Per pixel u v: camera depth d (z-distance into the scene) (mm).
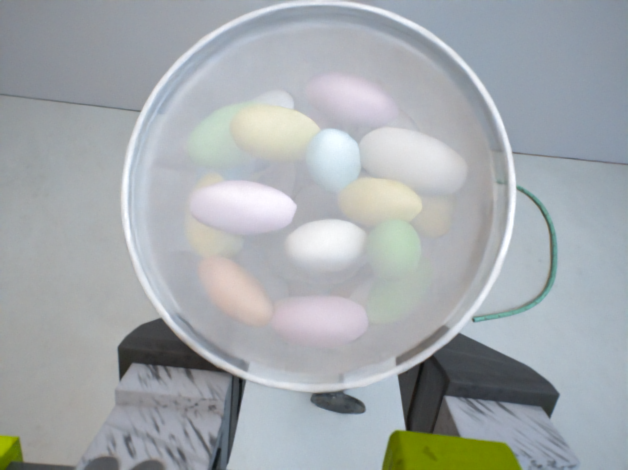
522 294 468
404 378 119
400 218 89
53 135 610
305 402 394
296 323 96
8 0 525
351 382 73
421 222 101
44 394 395
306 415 388
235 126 86
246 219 86
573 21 447
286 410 390
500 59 492
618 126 547
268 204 86
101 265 480
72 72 605
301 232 88
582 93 515
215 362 76
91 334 431
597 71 489
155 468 70
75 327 435
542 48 475
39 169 569
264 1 476
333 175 89
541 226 527
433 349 72
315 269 90
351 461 366
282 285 127
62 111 643
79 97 644
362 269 179
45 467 82
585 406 398
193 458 72
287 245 88
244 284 96
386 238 82
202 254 99
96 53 571
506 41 474
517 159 599
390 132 92
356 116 100
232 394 91
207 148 96
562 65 488
